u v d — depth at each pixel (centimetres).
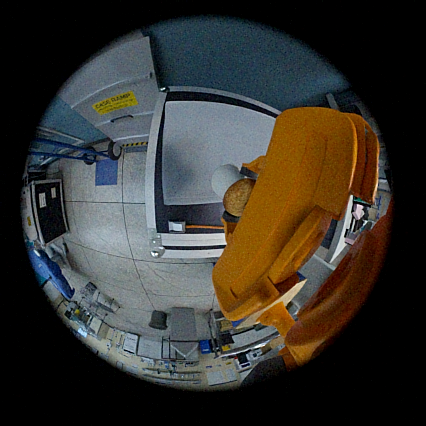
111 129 45.0
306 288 111.0
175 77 25.7
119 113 34.4
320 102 18.9
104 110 27.0
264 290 5.0
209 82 30.1
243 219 9.5
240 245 9.1
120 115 36.2
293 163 5.6
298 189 5.4
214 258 113.4
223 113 27.0
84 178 73.1
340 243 20.4
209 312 136.5
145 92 27.0
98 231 86.3
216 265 11.8
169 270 107.9
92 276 91.3
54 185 44.8
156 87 26.0
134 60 9.6
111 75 10.9
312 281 102.5
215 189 16.1
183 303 122.4
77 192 72.7
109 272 96.0
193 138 28.4
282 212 6.1
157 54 11.5
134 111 37.2
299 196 5.2
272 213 6.8
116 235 91.4
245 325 40.6
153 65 14.7
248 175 12.2
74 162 64.6
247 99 29.1
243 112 27.1
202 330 155.3
